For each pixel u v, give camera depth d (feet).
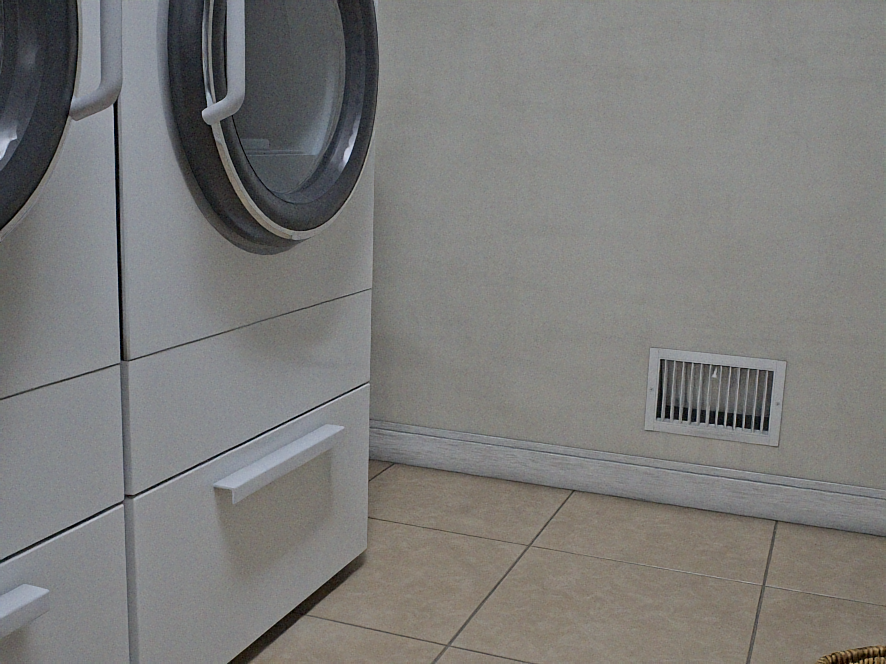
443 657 5.337
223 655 4.931
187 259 4.353
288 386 5.288
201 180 4.311
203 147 4.198
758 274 7.220
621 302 7.605
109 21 3.300
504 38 7.593
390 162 8.080
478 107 7.751
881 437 7.101
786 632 5.714
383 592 6.074
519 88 7.615
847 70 6.796
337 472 5.917
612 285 7.608
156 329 4.200
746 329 7.312
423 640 5.526
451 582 6.240
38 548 3.670
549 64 7.505
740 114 7.087
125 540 4.223
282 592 5.432
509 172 7.748
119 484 4.075
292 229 4.830
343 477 5.999
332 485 5.872
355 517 6.210
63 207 3.625
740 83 7.053
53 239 3.594
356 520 6.228
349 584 6.166
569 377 7.844
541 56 7.516
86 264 3.767
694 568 6.548
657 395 7.617
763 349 7.292
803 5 6.826
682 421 7.657
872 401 7.084
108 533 4.033
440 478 8.120
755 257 7.209
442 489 7.870
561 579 6.330
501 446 8.114
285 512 5.380
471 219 7.918
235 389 4.815
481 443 8.177
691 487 7.600
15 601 3.480
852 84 6.799
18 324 3.476
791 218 7.079
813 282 7.096
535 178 7.684
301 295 5.316
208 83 4.088
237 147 4.311
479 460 8.181
